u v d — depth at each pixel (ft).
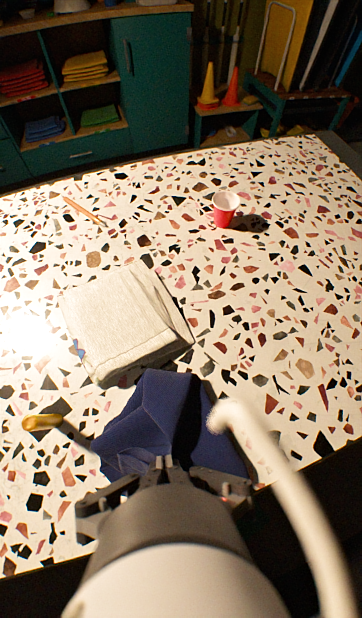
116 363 1.019
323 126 6.921
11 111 4.499
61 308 1.210
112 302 1.180
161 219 1.522
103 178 1.696
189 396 1.017
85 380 1.092
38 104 4.926
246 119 5.955
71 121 4.599
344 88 6.889
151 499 0.331
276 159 1.832
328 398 1.068
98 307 1.167
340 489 2.966
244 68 5.691
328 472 3.066
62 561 0.787
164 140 5.468
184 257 1.396
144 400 0.960
